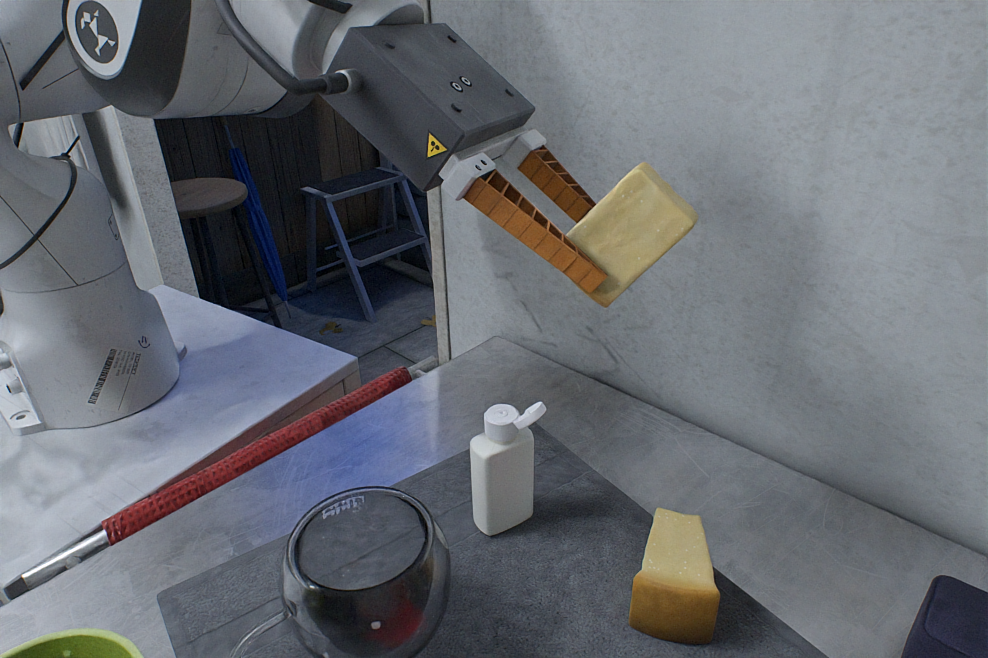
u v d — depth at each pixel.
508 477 0.456
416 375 0.710
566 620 0.415
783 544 0.470
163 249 1.446
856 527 0.482
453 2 0.612
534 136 0.407
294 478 0.540
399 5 0.353
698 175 0.508
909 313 0.440
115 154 1.392
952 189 0.398
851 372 0.481
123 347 0.664
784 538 0.474
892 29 0.390
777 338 0.512
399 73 0.327
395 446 0.573
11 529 0.545
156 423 0.665
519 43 0.578
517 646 0.400
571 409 0.613
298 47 0.356
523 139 0.395
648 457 0.553
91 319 0.635
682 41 0.478
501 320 0.729
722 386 0.562
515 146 0.397
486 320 0.747
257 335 0.815
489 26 0.594
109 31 0.373
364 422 0.603
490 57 0.606
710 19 0.459
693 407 0.591
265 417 0.671
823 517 0.491
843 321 0.472
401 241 2.758
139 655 0.310
